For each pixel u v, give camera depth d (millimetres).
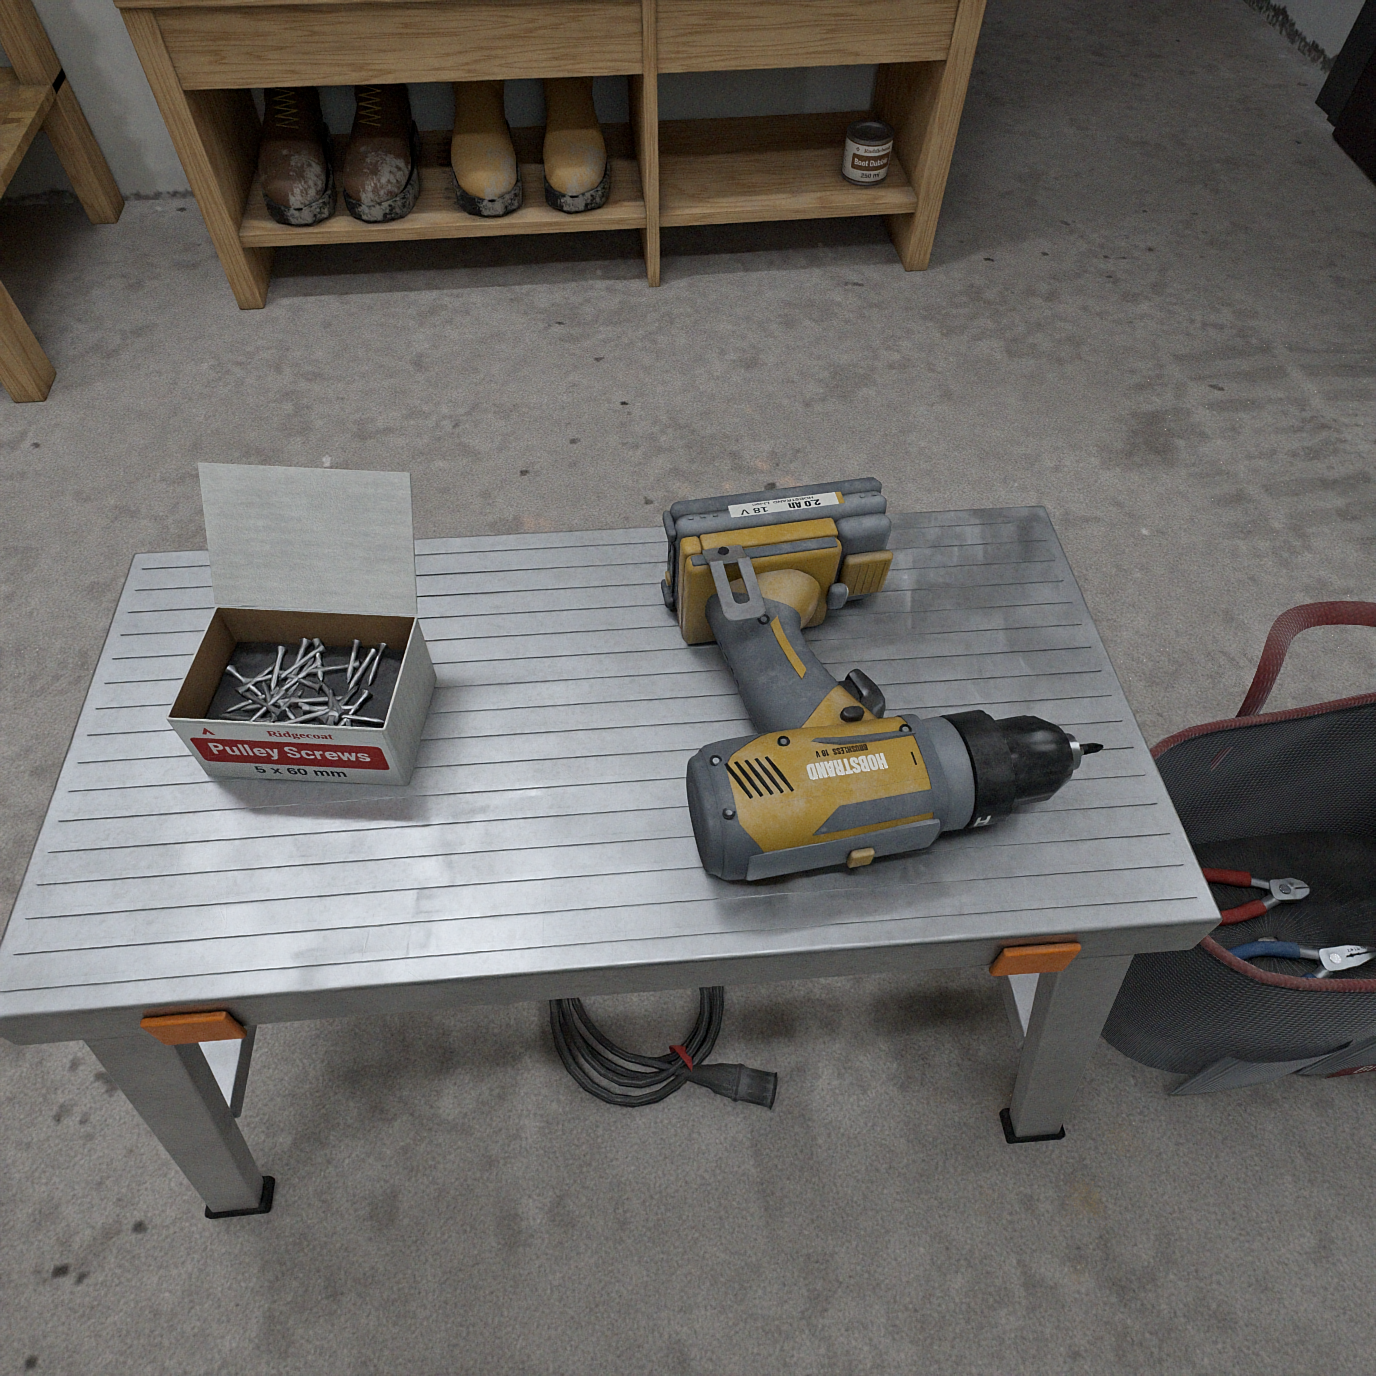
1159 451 1462
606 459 1442
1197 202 1883
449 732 556
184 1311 818
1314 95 2144
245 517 522
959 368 1577
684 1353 804
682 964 482
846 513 561
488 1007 966
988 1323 818
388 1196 868
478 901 497
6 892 1034
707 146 1747
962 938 489
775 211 1632
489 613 608
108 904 493
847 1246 849
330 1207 863
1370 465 1447
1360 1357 809
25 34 1560
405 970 476
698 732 559
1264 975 729
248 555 528
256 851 512
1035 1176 883
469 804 530
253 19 1333
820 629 605
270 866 506
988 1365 801
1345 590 1302
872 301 1685
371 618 539
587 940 484
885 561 570
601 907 495
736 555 533
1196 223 1839
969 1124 908
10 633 1238
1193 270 1746
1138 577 1313
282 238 1572
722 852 465
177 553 637
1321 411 1519
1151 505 1394
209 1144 673
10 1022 465
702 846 483
